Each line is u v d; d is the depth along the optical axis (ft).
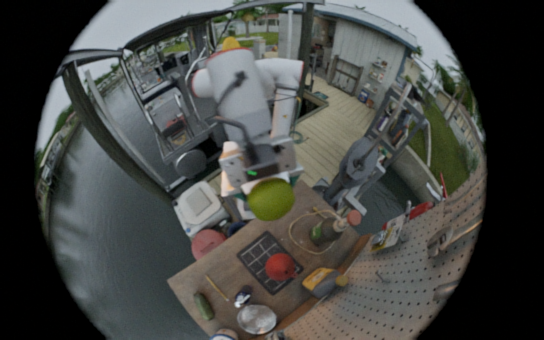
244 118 0.631
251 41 21.883
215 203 3.720
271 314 1.207
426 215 0.574
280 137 0.836
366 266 0.979
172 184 8.843
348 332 0.367
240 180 0.839
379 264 0.812
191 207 3.610
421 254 0.388
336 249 1.685
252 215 4.391
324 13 5.515
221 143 8.557
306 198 2.144
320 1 3.000
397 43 3.447
